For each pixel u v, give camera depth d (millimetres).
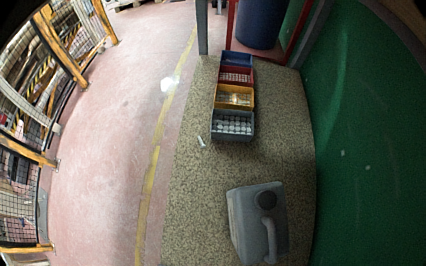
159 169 783
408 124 146
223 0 1355
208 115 641
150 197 728
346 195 382
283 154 586
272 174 558
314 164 572
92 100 952
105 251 585
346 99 426
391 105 208
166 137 848
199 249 456
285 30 1000
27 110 451
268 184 321
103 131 856
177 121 884
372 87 281
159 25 1327
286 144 602
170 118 891
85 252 554
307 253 435
